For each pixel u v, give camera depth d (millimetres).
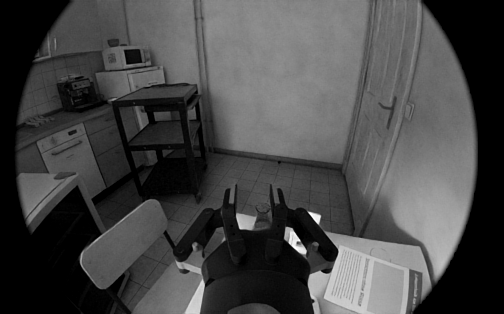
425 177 739
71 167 1615
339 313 471
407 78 929
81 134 1672
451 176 572
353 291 518
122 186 2246
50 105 1789
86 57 2079
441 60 655
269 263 147
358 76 1997
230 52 2298
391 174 1085
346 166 2331
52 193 764
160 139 1756
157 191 1850
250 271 117
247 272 116
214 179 2360
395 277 538
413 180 833
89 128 1745
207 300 113
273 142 2628
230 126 2723
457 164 546
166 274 873
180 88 1880
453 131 583
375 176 1300
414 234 746
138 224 769
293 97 2303
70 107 1789
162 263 1394
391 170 1093
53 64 1732
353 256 622
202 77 2540
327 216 1795
